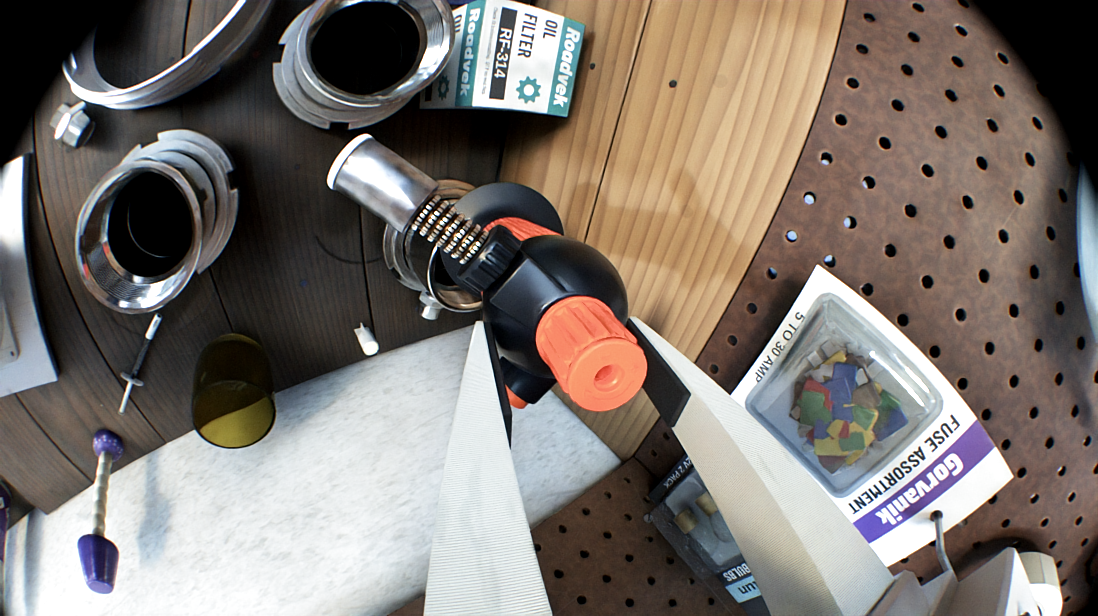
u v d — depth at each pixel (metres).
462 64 0.135
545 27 0.123
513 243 0.064
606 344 0.053
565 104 0.181
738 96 0.112
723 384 0.202
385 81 0.147
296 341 0.268
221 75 0.070
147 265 0.093
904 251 0.085
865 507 0.114
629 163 0.187
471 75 0.135
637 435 0.285
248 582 0.161
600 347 0.053
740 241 0.157
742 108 0.115
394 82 0.130
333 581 0.188
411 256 0.229
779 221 0.133
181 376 0.186
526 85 0.155
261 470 0.228
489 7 0.098
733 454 0.055
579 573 0.213
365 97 0.105
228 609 0.139
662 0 0.096
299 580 0.179
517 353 0.077
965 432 0.063
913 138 0.052
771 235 0.141
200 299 0.170
